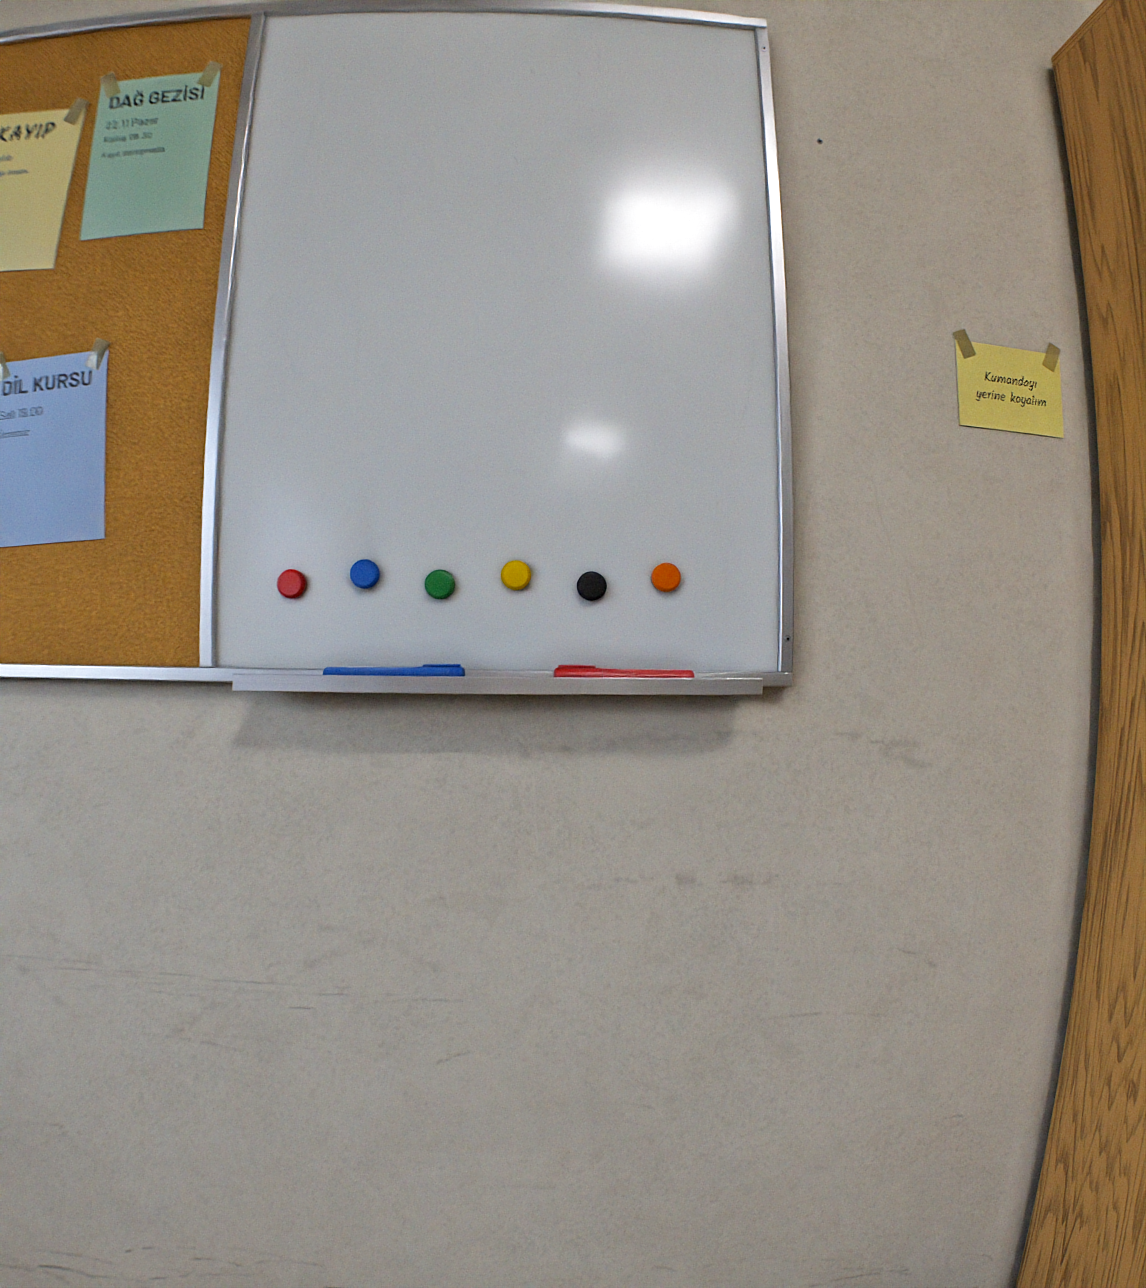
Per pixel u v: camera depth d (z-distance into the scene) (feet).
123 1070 1.996
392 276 1.959
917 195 2.082
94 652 1.932
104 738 1.982
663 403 2.004
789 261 2.063
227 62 1.918
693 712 2.067
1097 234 1.979
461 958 2.045
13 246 1.890
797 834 2.090
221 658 1.952
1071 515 2.123
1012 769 2.125
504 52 1.962
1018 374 2.103
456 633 1.985
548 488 1.991
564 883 2.057
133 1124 1.999
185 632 1.946
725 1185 2.100
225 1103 2.014
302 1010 2.023
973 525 2.105
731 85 2.000
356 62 1.940
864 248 2.075
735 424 2.015
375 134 1.948
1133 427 1.916
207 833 2.002
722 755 2.074
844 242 2.071
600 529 2.000
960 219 2.091
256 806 2.008
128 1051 1.996
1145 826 1.865
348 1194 2.038
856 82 2.067
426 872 2.036
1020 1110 2.153
